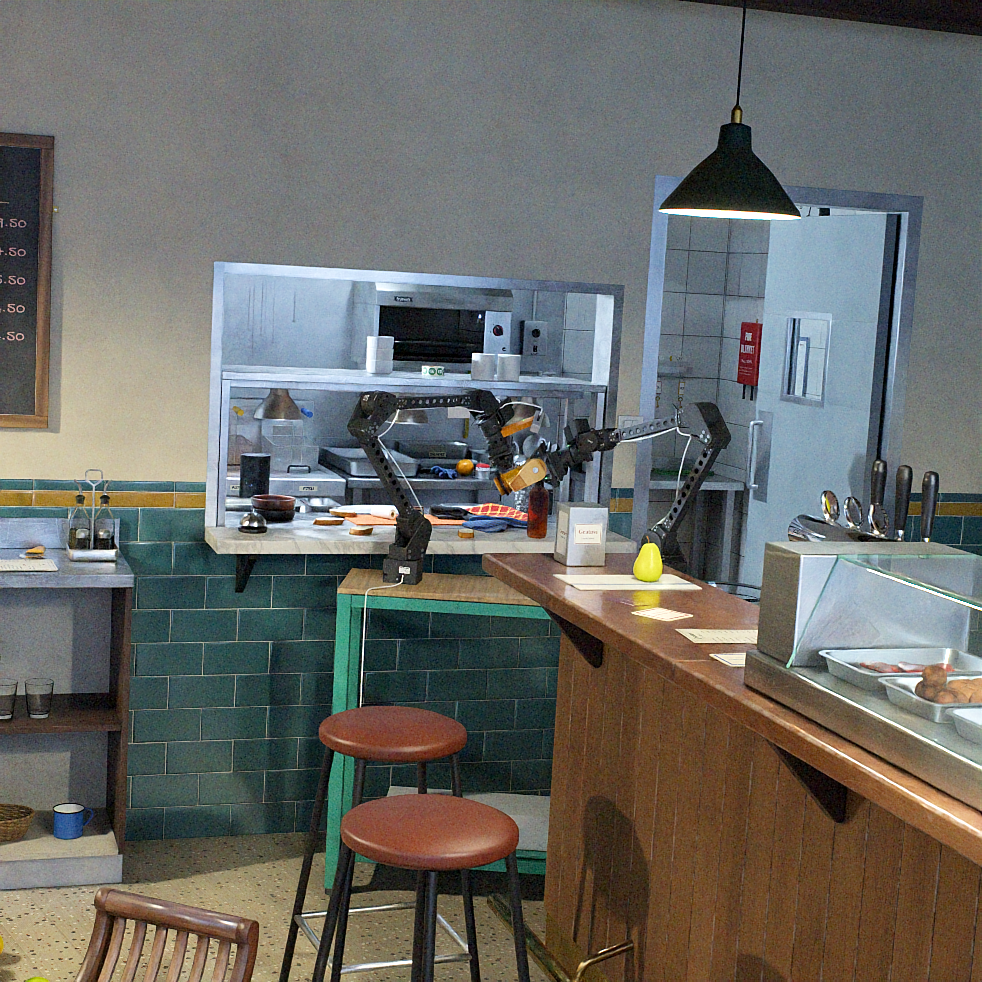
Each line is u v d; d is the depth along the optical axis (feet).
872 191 18.055
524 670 17.558
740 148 10.568
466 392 15.770
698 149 17.345
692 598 11.922
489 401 15.826
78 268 15.547
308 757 16.937
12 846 15.068
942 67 18.111
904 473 11.086
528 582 12.333
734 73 17.352
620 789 12.408
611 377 17.392
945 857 8.428
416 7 16.203
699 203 10.358
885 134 18.007
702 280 26.294
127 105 15.479
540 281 16.996
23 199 15.280
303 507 18.859
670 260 26.074
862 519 11.141
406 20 16.190
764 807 10.263
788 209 10.432
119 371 15.798
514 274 16.903
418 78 16.308
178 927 10.006
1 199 15.220
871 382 18.583
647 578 12.364
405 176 16.405
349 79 16.096
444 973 13.796
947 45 18.093
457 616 17.234
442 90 16.400
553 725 17.754
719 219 26.239
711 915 10.939
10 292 15.359
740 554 25.866
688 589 12.269
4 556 15.245
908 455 18.665
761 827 10.297
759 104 17.491
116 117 15.463
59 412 15.677
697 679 9.590
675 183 17.312
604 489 17.547
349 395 24.751
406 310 24.769
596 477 17.547
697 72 17.221
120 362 15.789
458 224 16.644
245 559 15.928
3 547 15.638
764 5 15.330
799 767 9.218
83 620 15.964
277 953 14.004
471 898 12.028
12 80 15.132
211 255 15.917
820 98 17.703
